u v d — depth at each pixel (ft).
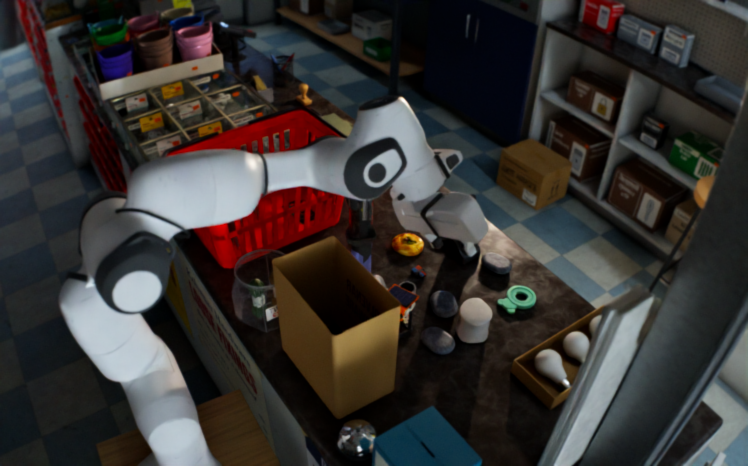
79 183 10.661
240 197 2.757
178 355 7.856
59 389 7.306
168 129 6.534
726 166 1.854
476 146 11.897
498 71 10.974
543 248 9.722
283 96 7.184
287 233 5.091
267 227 5.330
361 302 4.043
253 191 2.811
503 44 10.559
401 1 11.794
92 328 2.747
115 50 6.435
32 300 8.430
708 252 2.054
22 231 9.608
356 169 3.081
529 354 4.296
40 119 12.580
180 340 8.044
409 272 5.001
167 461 3.707
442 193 3.586
